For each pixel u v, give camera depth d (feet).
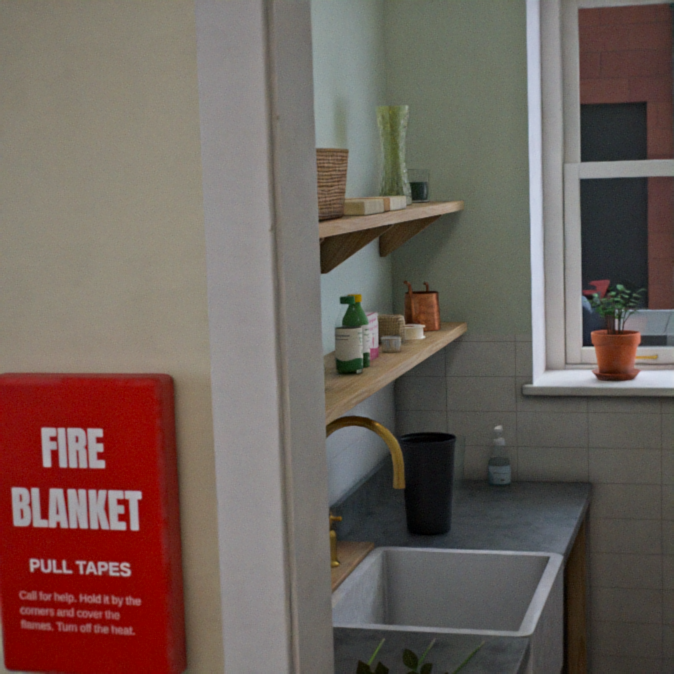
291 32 4.304
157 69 4.258
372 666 8.419
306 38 4.459
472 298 13.138
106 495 4.327
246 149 4.168
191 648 4.464
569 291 13.953
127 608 4.356
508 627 10.812
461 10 12.841
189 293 4.319
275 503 4.280
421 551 10.930
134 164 4.315
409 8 12.963
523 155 12.854
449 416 13.333
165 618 4.328
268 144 4.153
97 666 4.408
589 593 13.188
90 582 4.378
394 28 13.022
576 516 11.831
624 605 13.115
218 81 4.165
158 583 4.317
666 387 12.694
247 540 4.319
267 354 4.228
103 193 4.354
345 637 8.960
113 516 4.328
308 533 4.471
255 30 4.116
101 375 4.339
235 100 4.158
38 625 4.445
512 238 12.973
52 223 4.411
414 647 8.728
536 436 13.138
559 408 13.050
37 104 4.375
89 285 4.404
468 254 13.098
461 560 10.854
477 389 13.231
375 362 10.521
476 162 12.974
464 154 12.994
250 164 4.170
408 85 13.053
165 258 4.326
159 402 4.252
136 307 4.371
